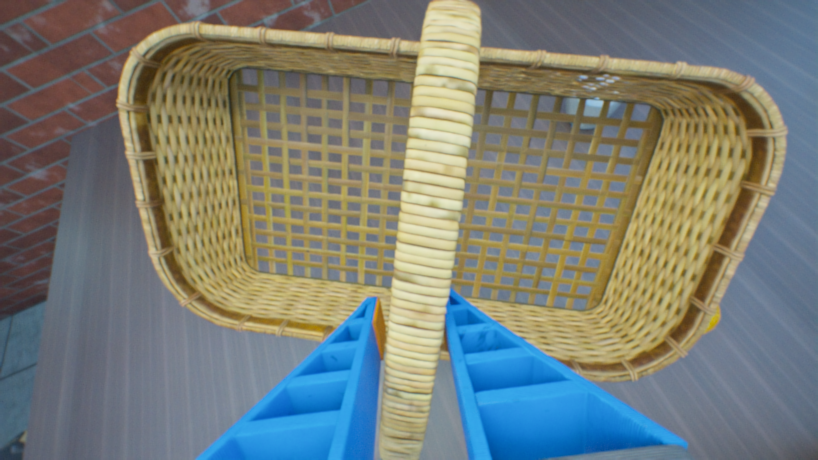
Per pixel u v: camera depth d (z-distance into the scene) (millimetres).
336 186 609
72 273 640
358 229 248
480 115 616
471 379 74
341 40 145
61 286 631
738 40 579
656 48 605
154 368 522
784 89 522
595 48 633
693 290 186
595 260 466
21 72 897
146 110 174
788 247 427
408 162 73
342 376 74
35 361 1605
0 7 779
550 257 479
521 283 471
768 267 422
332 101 709
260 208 621
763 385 373
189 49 171
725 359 389
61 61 909
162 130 187
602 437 60
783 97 517
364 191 238
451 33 76
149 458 465
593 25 660
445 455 401
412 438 99
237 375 492
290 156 663
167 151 192
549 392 61
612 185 508
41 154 1102
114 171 747
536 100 207
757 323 399
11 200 1201
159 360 527
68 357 561
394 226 550
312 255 556
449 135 72
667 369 396
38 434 512
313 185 620
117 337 560
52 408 526
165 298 575
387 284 509
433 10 81
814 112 497
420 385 88
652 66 138
